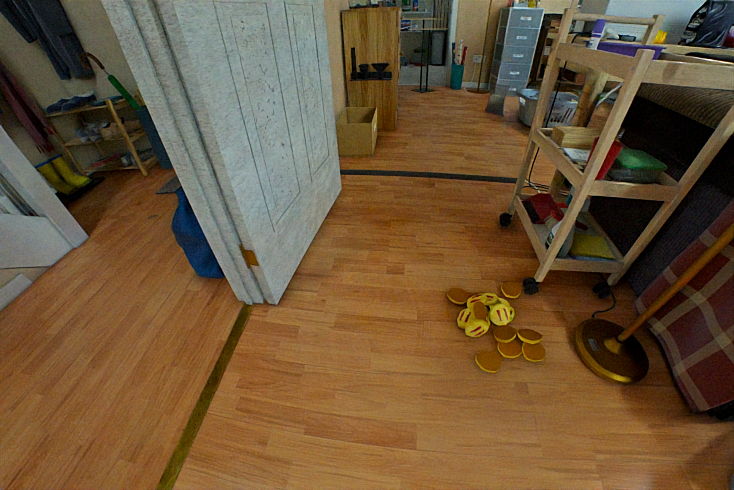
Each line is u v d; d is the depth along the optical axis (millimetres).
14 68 1475
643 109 769
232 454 618
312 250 1170
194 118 564
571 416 629
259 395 732
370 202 1410
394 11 1620
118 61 1628
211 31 493
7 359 811
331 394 731
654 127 728
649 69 461
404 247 1153
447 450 607
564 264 831
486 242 1149
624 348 711
